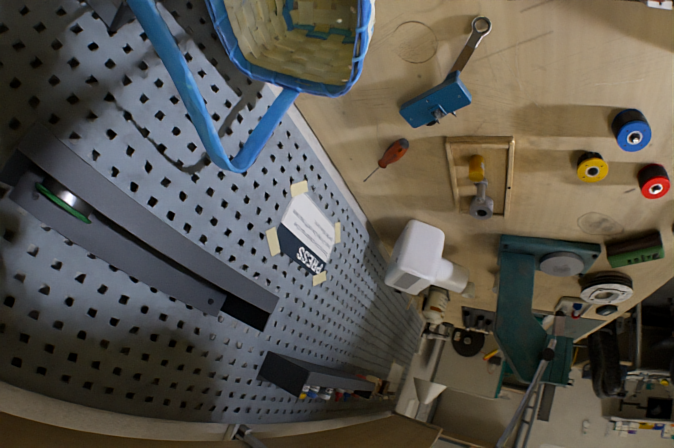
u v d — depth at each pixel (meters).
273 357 0.381
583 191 0.313
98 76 0.166
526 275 0.464
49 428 0.132
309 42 0.268
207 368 0.302
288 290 0.421
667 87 0.127
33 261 0.143
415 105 0.314
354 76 0.215
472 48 0.224
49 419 0.152
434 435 0.844
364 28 0.165
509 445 2.051
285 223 0.400
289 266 0.418
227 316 0.326
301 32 0.274
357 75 0.211
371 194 0.574
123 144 0.202
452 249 0.641
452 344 1.391
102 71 0.168
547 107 0.245
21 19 0.090
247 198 0.369
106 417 0.207
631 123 0.173
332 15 0.257
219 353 0.317
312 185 0.445
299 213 0.424
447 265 0.587
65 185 0.113
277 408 0.419
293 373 0.352
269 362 0.379
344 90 0.231
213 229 0.300
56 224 0.158
